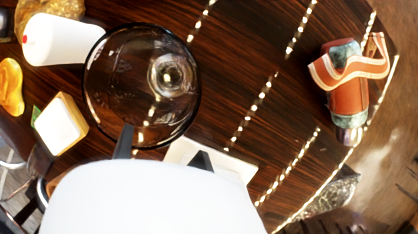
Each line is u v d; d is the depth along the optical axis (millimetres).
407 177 1637
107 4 218
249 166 302
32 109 280
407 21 791
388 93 1119
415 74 996
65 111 233
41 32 109
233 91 266
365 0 190
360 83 174
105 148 305
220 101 272
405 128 1258
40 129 246
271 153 303
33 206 497
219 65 253
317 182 333
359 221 1903
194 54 248
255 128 287
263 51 244
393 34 896
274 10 221
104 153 309
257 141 295
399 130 1268
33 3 140
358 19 208
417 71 977
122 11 224
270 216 367
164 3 222
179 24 233
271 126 285
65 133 270
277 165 313
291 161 310
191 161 81
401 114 1192
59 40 127
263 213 362
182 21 232
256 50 244
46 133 256
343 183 1055
